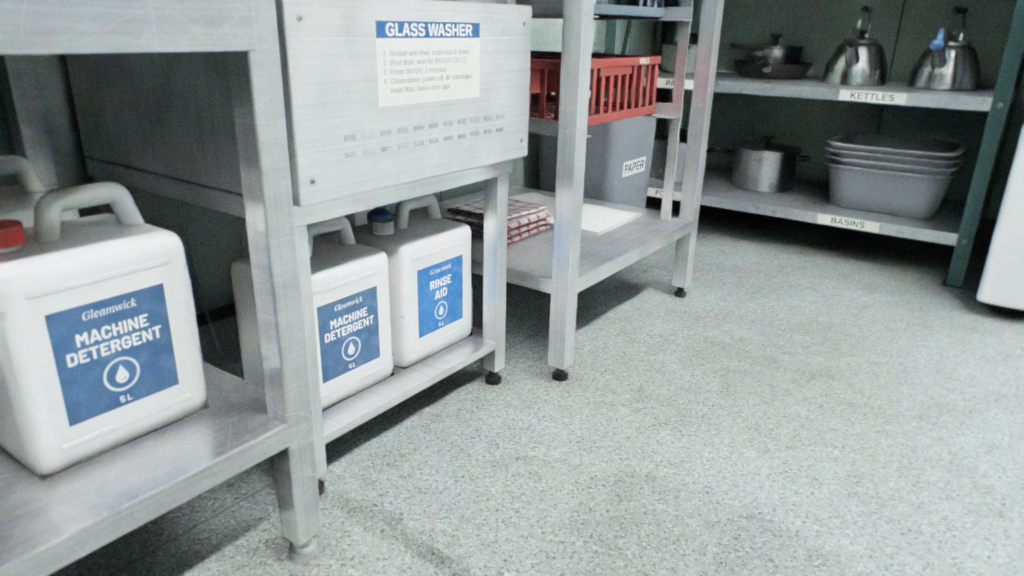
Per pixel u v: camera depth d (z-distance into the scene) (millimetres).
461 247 1209
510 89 1091
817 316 1667
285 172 722
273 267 736
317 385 950
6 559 594
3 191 895
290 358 782
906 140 2157
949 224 1934
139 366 740
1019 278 1603
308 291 901
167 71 900
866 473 1080
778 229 2384
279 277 745
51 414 679
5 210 820
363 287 1042
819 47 2317
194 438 769
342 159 853
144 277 723
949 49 1885
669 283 1860
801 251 2153
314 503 863
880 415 1244
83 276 675
